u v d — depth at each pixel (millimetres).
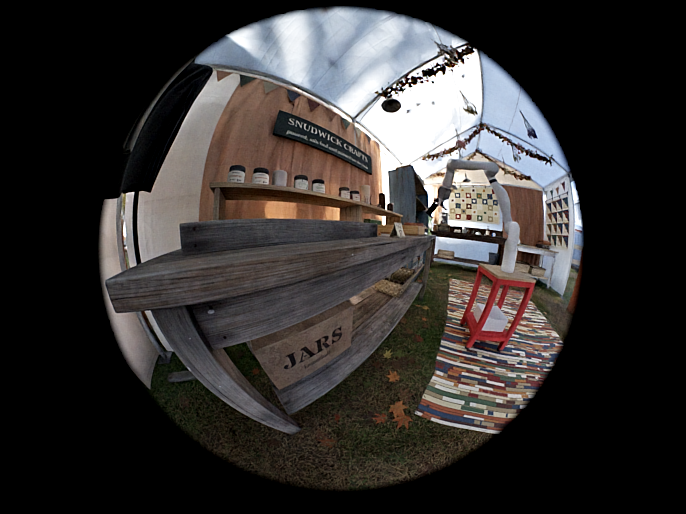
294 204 782
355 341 537
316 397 250
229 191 333
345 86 612
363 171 1227
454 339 576
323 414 260
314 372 356
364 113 971
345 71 444
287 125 573
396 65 335
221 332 91
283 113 521
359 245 183
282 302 150
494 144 851
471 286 1284
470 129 924
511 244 345
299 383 297
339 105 836
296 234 193
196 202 386
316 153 824
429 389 308
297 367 304
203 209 409
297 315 167
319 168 868
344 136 978
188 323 57
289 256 111
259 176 413
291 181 731
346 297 241
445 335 646
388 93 654
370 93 707
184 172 284
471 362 339
